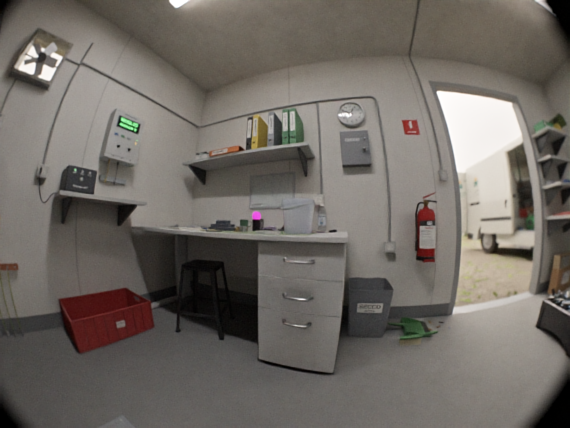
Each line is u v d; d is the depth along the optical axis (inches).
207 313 57.88
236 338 44.31
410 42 45.33
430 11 28.47
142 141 57.17
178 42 51.80
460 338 28.82
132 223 54.52
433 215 43.83
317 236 32.95
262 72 74.71
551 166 24.00
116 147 43.95
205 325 49.56
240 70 72.82
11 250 16.38
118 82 43.33
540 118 25.15
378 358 32.26
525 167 91.05
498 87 35.99
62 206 31.46
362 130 56.42
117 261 47.96
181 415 16.88
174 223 72.63
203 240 70.03
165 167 68.11
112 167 47.08
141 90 53.08
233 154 62.70
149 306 42.75
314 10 41.42
